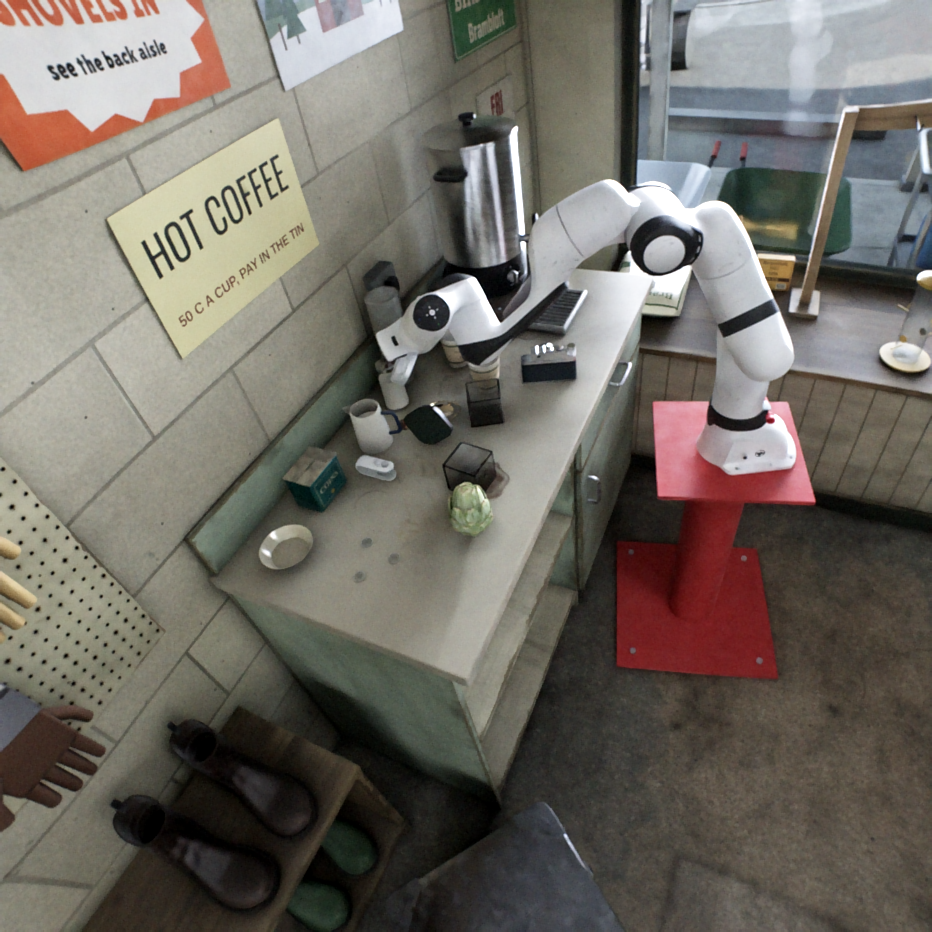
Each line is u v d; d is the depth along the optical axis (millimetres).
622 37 1907
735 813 1553
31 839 960
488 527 1197
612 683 1852
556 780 1680
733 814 1553
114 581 978
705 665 1838
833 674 1770
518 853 1268
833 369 1825
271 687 1473
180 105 914
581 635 1975
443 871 1260
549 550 1624
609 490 2029
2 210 733
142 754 1130
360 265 1437
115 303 902
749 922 1388
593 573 2131
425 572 1142
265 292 1182
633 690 1828
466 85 1693
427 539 1196
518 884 1225
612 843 1549
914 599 1893
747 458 1386
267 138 1093
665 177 3193
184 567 1143
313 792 1211
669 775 1647
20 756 816
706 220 1037
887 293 2065
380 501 1286
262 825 1175
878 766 1576
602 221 1028
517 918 1181
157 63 863
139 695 1099
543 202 2340
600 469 1800
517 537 1170
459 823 1634
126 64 825
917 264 2322
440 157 1398
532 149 2210
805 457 2078
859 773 1571
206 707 1274
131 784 1117
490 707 1350
